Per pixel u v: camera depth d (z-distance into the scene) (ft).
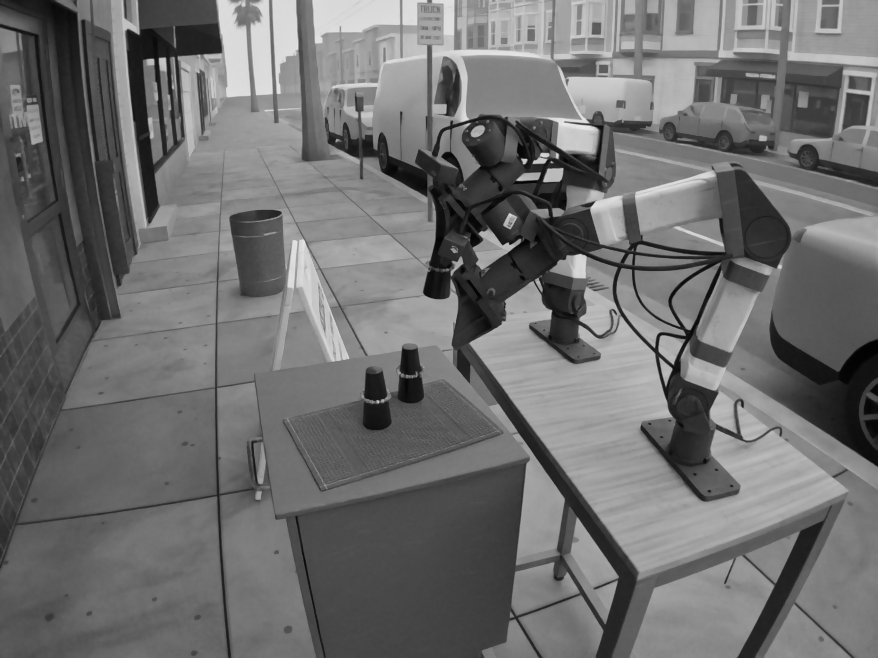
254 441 3.201
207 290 14.251
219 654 4.831
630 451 2.786
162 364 10.428
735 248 2.123
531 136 2.784
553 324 3.890
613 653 2.274
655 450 2.785
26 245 8.166
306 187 28.123
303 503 2.441
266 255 13.431
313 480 2.592
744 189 2.044
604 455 2.762
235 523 6.582
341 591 2.727
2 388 6.600
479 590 3.104
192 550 6.108
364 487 2.553
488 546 2.975
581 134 3.291
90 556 5.833
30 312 8.027
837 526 6.177
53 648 4.584
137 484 7.141
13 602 5.015
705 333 2.383
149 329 11.951
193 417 8.757
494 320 2.666
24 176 7.888
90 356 10.674
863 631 4.685
